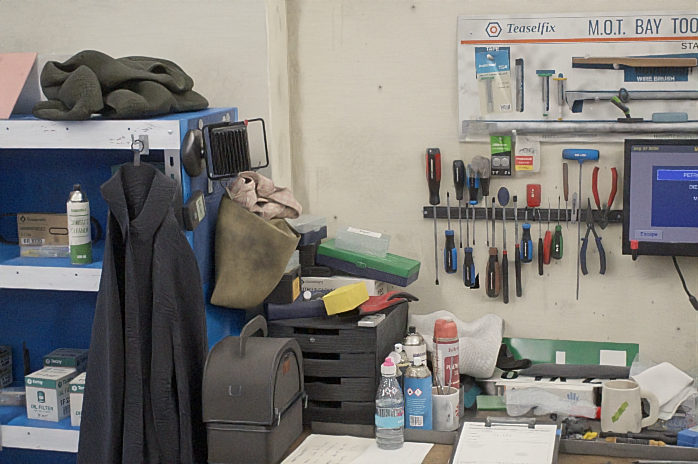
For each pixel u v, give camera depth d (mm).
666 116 3138
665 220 3142
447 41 3290
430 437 3020
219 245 3016
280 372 2929
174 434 2904
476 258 3364
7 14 3475
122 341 2898
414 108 3343
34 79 3147
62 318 3447
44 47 3460
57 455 3522
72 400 3115
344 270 3299
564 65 3206
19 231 3311
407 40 3319
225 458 2895
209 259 3051
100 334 2946
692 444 2907
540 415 3085
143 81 2947
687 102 3139
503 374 3299
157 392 2887
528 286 3337
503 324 3347
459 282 3387
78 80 2904
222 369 2886
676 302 3238
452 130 3325
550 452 2863
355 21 3349
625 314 3279
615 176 3203
